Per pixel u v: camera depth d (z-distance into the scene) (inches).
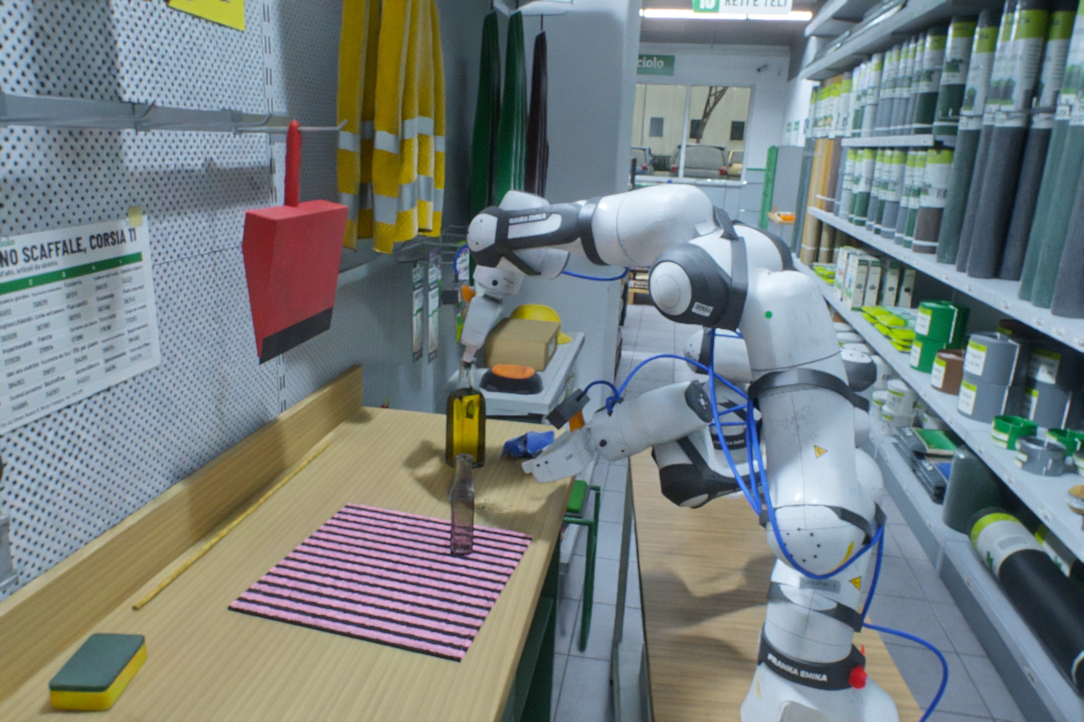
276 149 54.82
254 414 55.12
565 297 141.35
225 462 49.84
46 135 34.78
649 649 48.67
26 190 33.98
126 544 40.99
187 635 38.78
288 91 55.75
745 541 62.65
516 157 99.57
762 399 38.45
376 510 52.16
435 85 64.64
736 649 49.06
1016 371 109.85
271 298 44.04
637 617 101.63
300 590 42.71
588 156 134.27
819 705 39.45
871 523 38.03
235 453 50.96
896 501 137.32
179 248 44.97
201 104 45.80
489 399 98.57
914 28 160.94
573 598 105.20
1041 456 93.77
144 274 42.03
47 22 35.96
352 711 34.21
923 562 118.78
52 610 36.22
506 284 54.88
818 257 260.14
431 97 62.59
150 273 42.51
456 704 34.92
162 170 42.86
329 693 35.24
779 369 37.12
